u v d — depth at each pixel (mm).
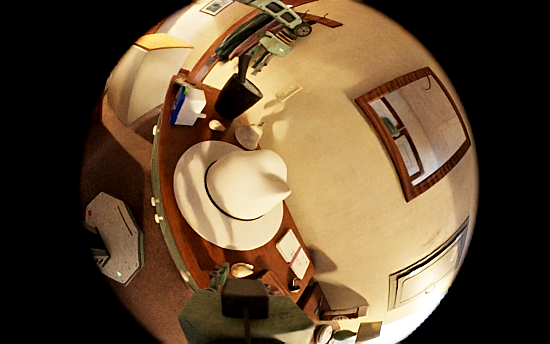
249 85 399
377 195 338
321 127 416
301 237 468
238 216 276
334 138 398
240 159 237
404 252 265
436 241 163
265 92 521
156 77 426
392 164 300
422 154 216
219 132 365
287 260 344
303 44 369
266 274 249
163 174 183
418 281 166
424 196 228
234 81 297
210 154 300
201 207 227
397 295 222
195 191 229
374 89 266
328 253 443
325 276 452
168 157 202
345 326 362
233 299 51
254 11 467
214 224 234
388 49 150
